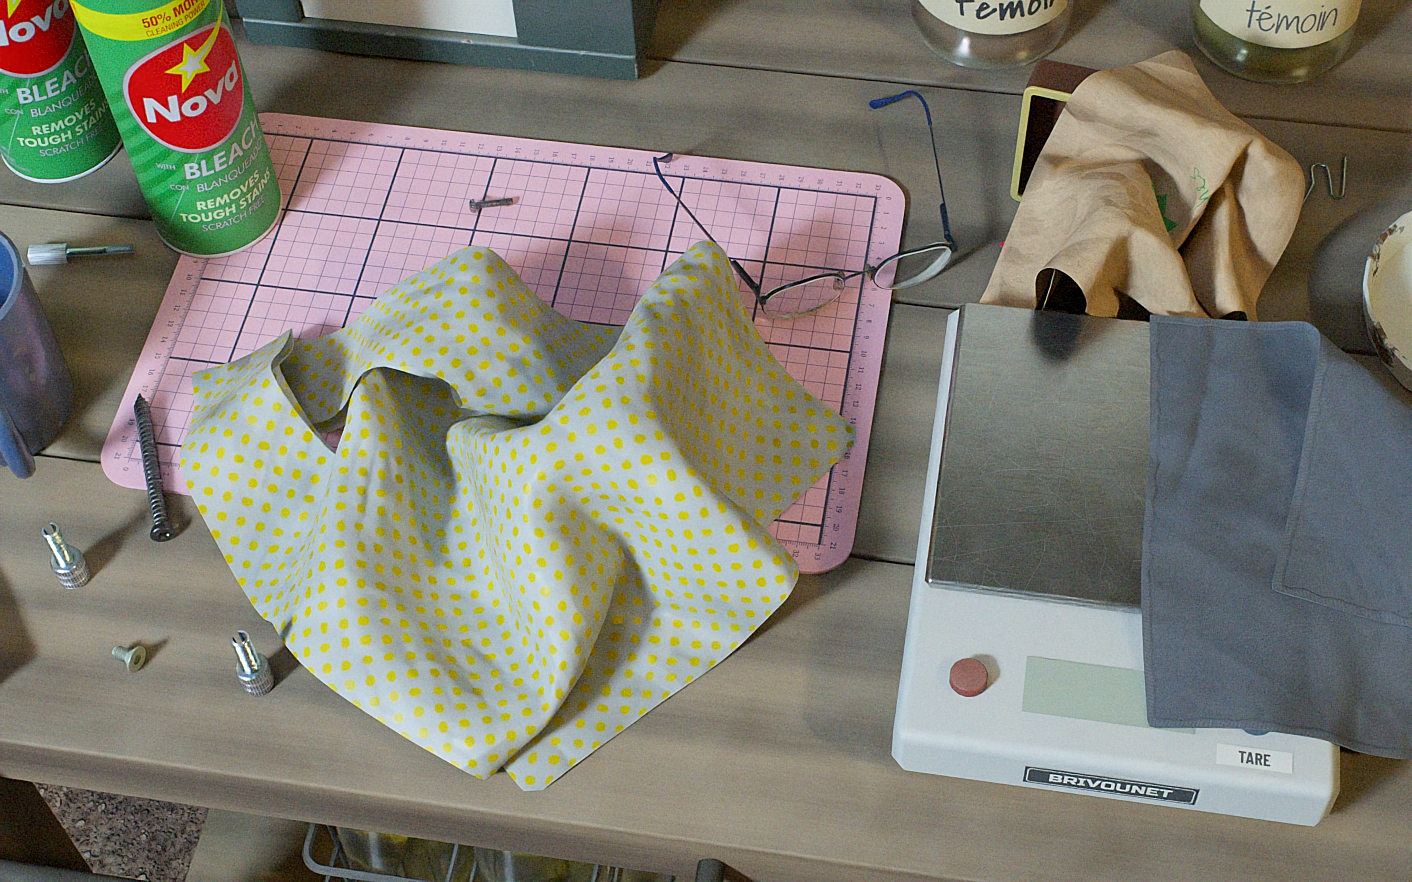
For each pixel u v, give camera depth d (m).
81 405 1.006
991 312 0.961
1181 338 0.947
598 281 1.036
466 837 0.903
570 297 1.031
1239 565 0.877
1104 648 0.866
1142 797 0.851
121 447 0.988
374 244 1.055
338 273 1.045
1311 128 1.083
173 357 1.018
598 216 1.061
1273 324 0.948
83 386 1.013
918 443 0.977
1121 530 0.890
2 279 0.978
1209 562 0.878
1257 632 0.859
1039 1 1.075
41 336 0.957
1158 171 1.005
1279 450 0.910
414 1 1.096
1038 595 0.875
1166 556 0.881
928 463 0.971
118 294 1.045
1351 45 1.116
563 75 1.123
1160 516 0.892
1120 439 0.917
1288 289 1.023
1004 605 0.879
